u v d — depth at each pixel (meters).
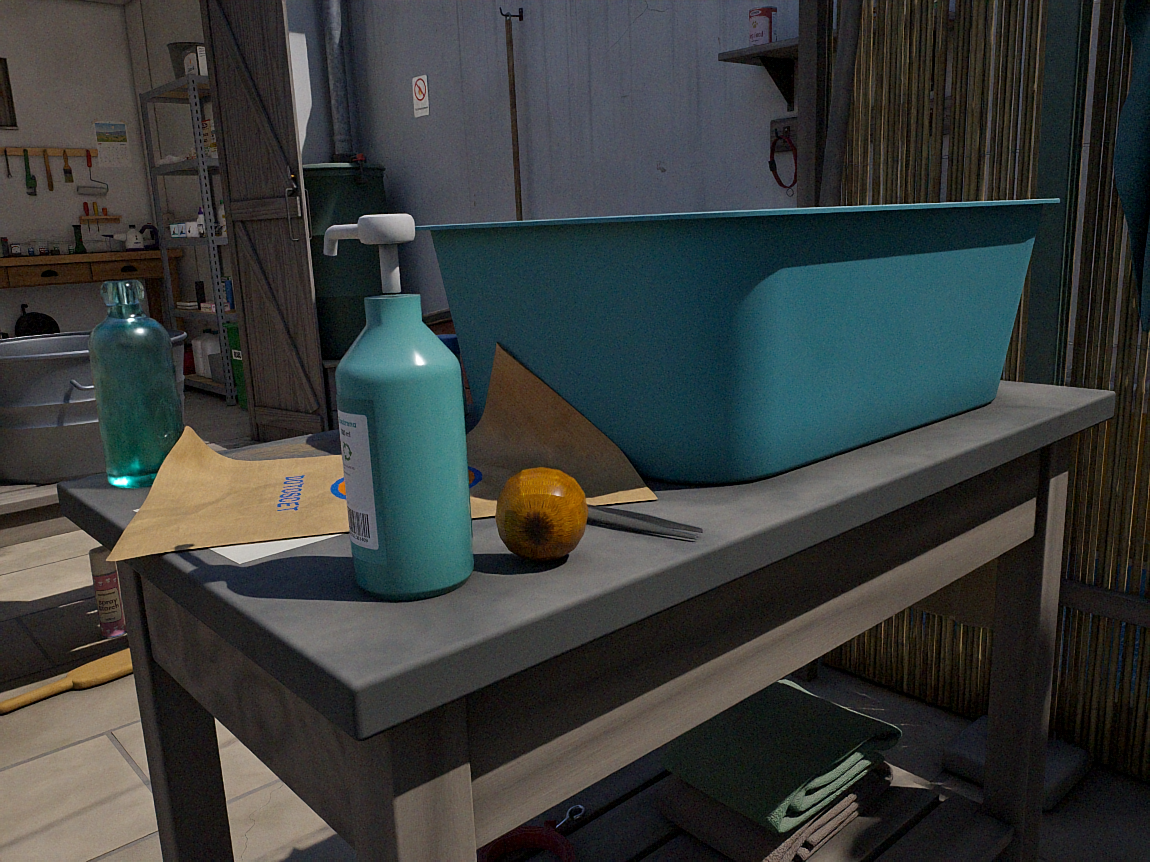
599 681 0.581
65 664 2.159
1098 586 1.490
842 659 1.892
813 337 0.700
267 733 0.613
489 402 0.845
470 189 3.892
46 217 6.392
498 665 0.471
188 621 0.700
